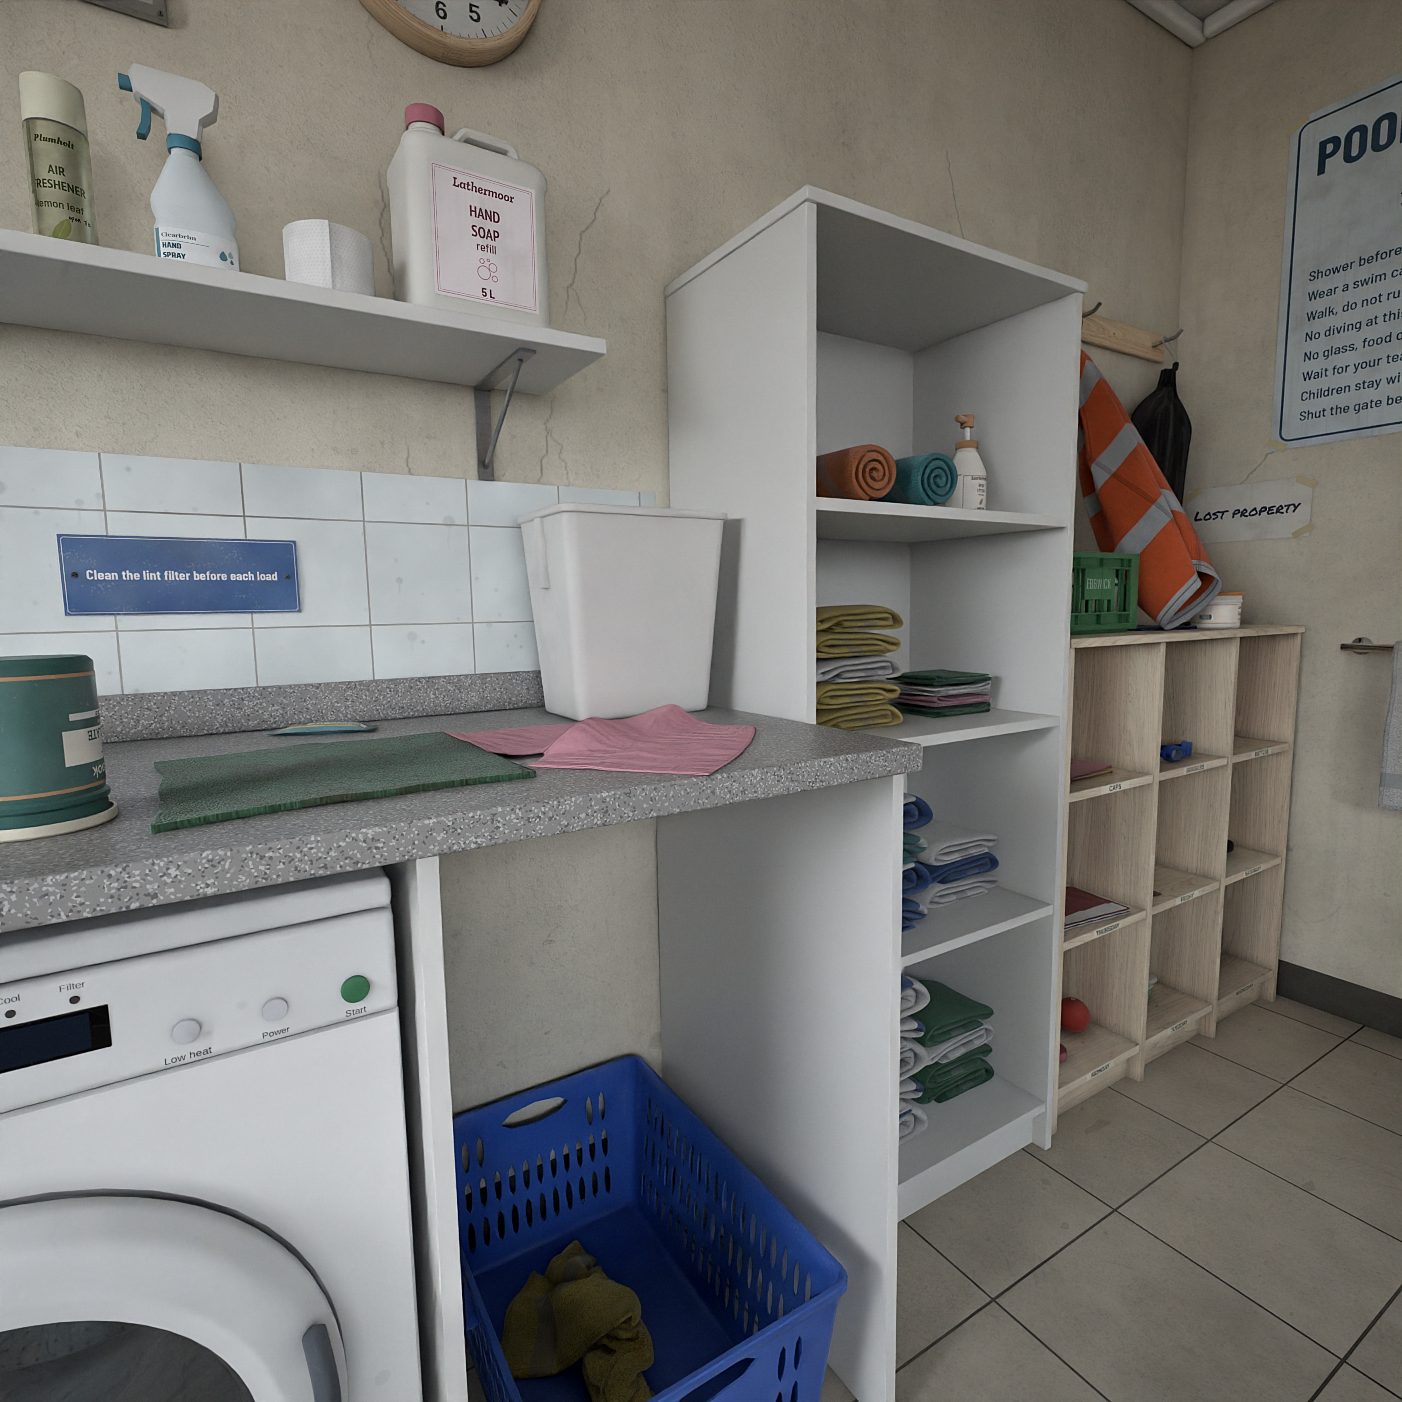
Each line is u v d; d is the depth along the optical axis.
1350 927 1.969
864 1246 1.021
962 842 1.493
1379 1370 1.086
